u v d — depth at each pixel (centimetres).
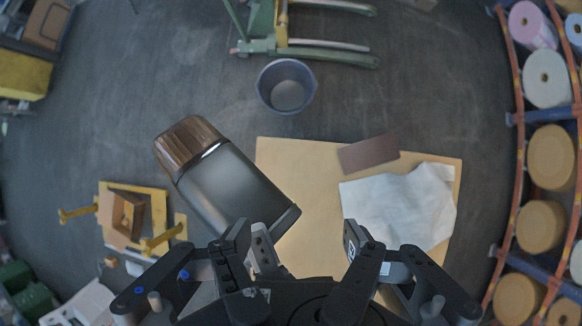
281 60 101.8
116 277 146.1
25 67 83.2
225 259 8.1
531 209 90.8
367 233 12.5
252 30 104.9
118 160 135.1
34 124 140.1
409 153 49.4
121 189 137.0
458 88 118.1
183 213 135.5
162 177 134.1
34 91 107.3
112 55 127.9
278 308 6.2
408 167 49.7
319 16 119.3
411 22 115.5
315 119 126.0
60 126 136.8
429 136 122.9
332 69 122.6
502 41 108.4
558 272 50.3
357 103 123.8
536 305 63.5
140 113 130.9
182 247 9.5
